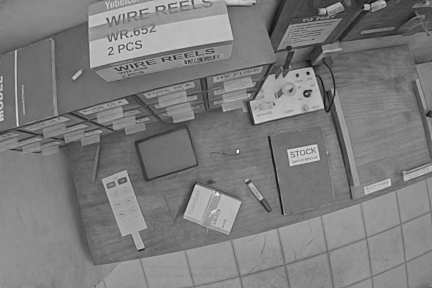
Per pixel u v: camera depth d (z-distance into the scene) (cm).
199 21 37.6
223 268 177.1
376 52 97.7
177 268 176.9
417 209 180.6
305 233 179.3
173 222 91.7
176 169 92.9
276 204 92.4
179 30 37.5
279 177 91.4
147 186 92.7
